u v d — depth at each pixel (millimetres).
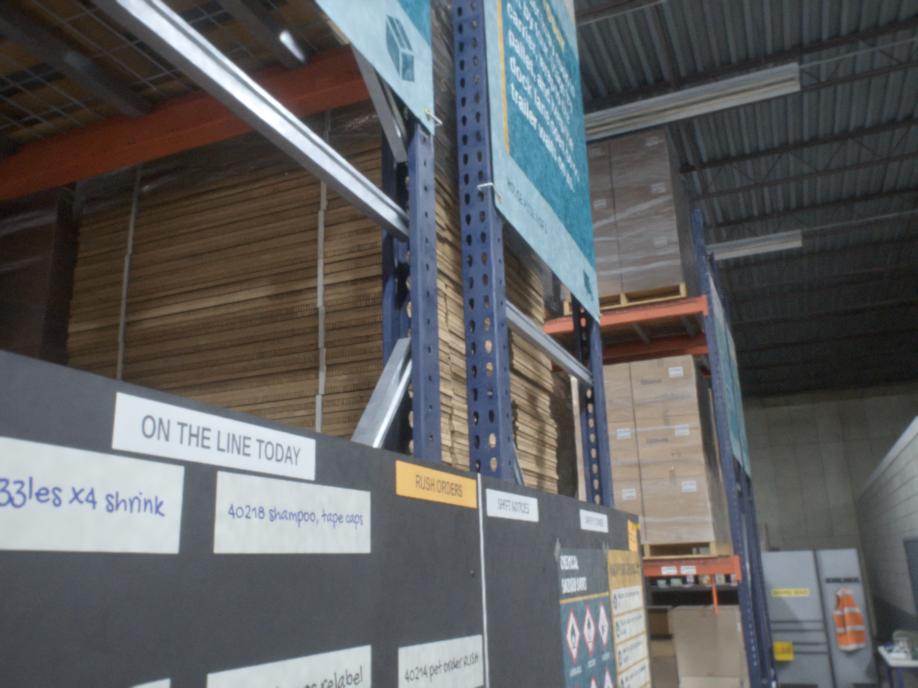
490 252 1766
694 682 5941
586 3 6486
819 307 13517
